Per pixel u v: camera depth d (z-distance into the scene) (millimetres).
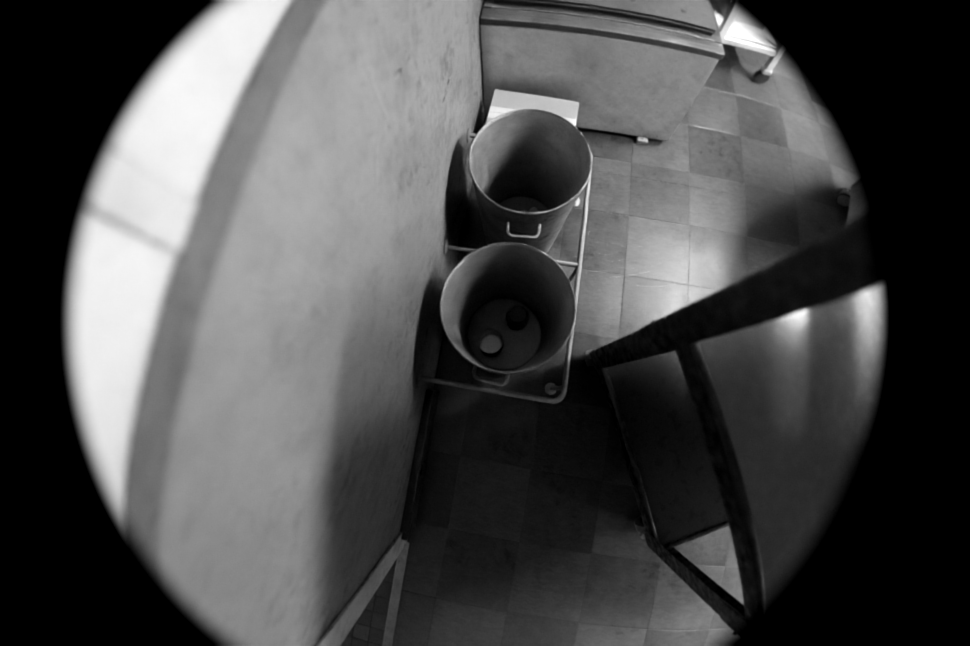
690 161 1298
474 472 1129
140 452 190
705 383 495
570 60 1046
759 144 1298
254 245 280
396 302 670
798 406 484
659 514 894
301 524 419
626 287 1216
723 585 1002
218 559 271
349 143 402
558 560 1059
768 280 326
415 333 847
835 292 252
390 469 808
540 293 1013
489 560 1072
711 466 908
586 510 1084
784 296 311
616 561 1046
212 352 251
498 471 1125
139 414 189
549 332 1027
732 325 399
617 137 1335
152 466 200
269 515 348
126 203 164
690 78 1004
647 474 917
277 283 318
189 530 238
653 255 1233
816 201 1236
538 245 1079
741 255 1213
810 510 451
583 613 1020
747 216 1241
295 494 398
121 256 169
